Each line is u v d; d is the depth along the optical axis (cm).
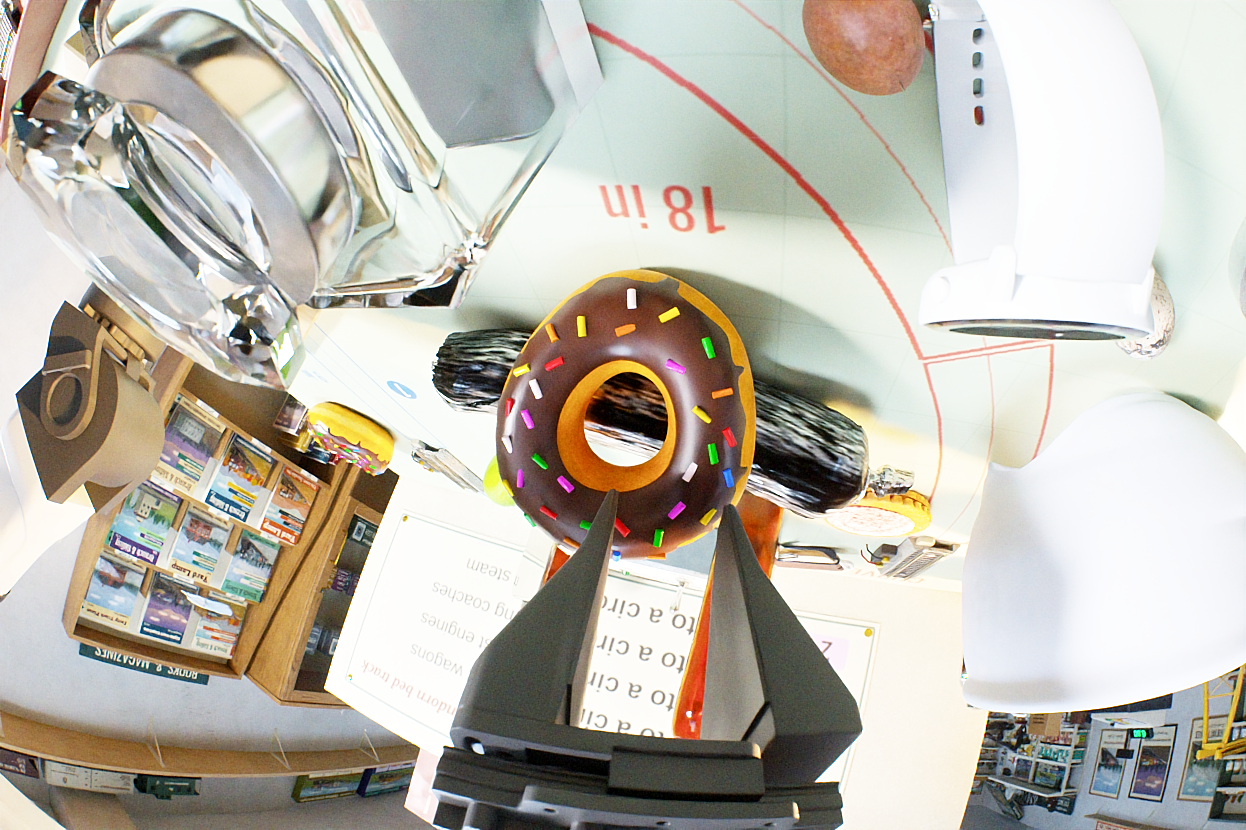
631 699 47.8
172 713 122.3
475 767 7.7
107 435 13.7
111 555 100.5
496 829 7.1
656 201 14.4
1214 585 7.0
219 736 144.0
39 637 69.2
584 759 8.3
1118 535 10.0
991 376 16.2
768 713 9.0
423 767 50.3
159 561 117.7
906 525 28.2
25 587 67.4
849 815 37.1
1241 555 6.8
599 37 9.8
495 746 8.0
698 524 16.3
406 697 51.6
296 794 179.1
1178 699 203.5
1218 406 10.9
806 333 17.8
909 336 16.1
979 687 13.7
